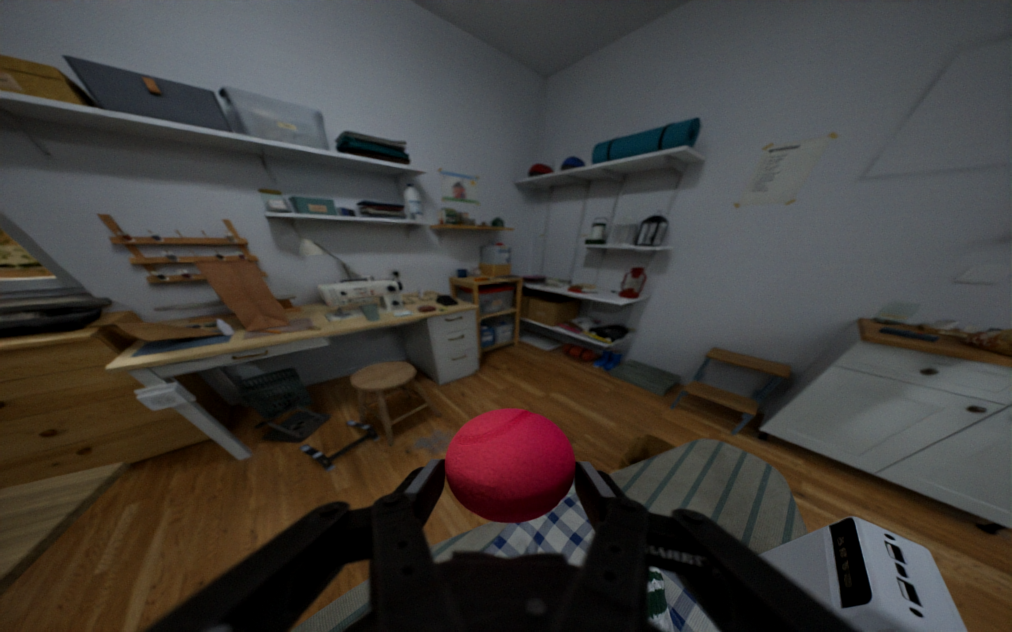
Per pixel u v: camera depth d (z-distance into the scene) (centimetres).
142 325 90.1
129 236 99.9
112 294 107.4
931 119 87.0
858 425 103.9
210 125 90.4
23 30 74.3
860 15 88.6
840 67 95.1
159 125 84.0
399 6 115.8
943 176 89.4
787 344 137.1
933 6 80.0
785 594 5.5
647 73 134.1
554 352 235.3
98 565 79.5
